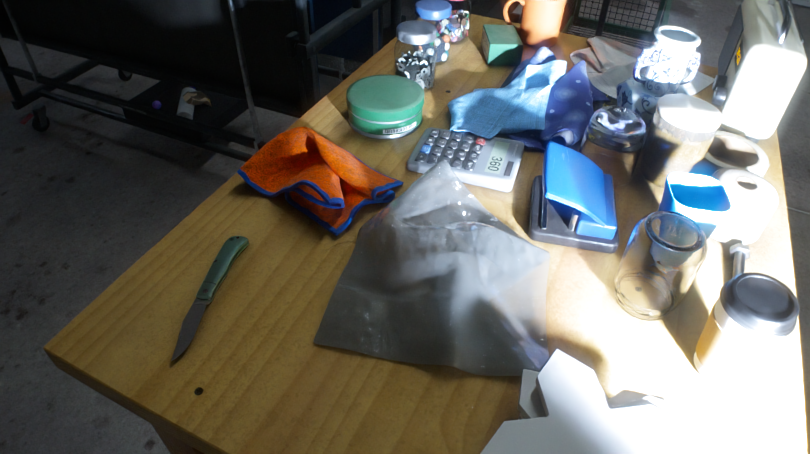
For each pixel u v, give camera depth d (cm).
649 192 71.9
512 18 330.0
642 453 38.9
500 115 81.8
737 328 44.2
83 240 183.7
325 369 51.0
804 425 46.9
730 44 87.9
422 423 47.2
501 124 80.5
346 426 46.8
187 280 58.7
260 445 45.2
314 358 51.8
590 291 58.8
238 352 52.1
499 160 73.1
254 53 160.8
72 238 184.2
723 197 56.4
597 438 39.7
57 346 51.7
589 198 61.6
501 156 73.8
